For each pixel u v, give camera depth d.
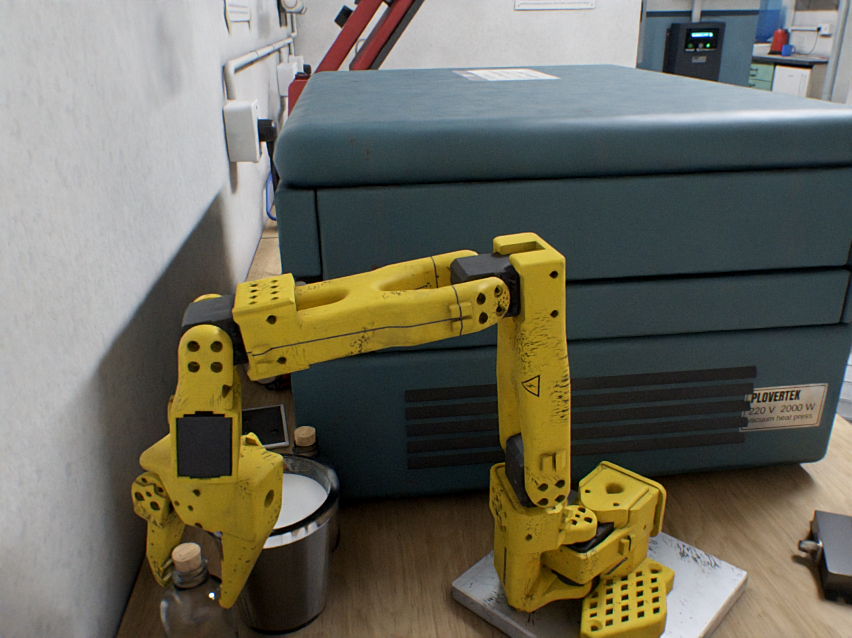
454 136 0.481
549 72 0.880
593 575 0.445
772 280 0.543
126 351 0.543
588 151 0.491
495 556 0.462
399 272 0.373
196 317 0.338
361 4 1.537
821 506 0.591
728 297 0.544
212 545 0.559
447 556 0.543
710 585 0.491
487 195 0.495
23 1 0.403
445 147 0.481
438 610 0.494
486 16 2.631
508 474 0.430
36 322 0.395
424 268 0.379
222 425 0.332
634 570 0.481
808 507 0.590
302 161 0.472
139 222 0.596
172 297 0.687
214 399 0.328
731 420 0.588
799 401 0.589
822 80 5.883
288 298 0.331
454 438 0.565
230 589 0.394
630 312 0.539
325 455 0.557
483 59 2.688
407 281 0.375
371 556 0.545
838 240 0.540
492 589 0.491
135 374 0.561
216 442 0.335
